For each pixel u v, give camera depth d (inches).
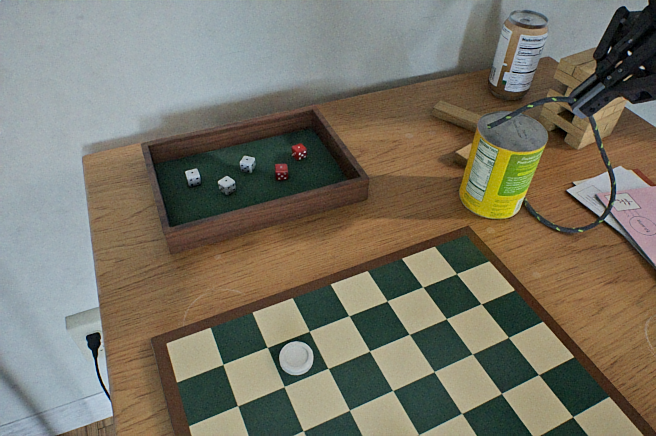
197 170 24.00
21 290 31.93
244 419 15.86
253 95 29.15
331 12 27.55
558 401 16.43
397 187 24.52
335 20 27.98
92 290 34.41
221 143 26.09
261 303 19.06
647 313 19.42
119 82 25.48
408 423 15.85
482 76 32.50
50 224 29.50
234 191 23.89
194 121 28.75
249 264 20.89
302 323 18.45
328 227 22.49
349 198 23.25
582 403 16.39
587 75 24.85
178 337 17.93
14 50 22.50
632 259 21.43
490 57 34.53
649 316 19.32
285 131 27.22
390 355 17.57
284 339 17.96
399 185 24.62
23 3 21.40
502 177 21.31
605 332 18.78
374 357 17.51
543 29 27.36
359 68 30.83
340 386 16.72
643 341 18.52
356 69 30.79
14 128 24.87
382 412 16.10
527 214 23.32
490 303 19.23
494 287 19.78
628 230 22.30
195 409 16.06
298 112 26.72
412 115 29.06
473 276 20.16
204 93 27.81
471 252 21.08
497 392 16.64
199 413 15.96
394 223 22.75
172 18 24.39
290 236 22.06
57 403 41.42
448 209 23.47
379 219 22.91
